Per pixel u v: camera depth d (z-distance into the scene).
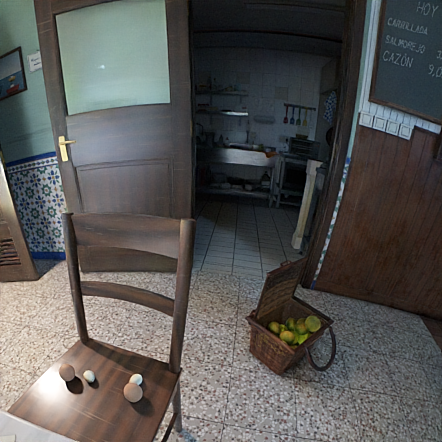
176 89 1.053
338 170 1.112
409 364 1.117
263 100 2.762
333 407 1.005
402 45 0.471
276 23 1.441
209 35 1.998
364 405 0.984
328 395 1.056
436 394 0.935
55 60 0.946
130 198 1.583
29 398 0.627
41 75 1.159
